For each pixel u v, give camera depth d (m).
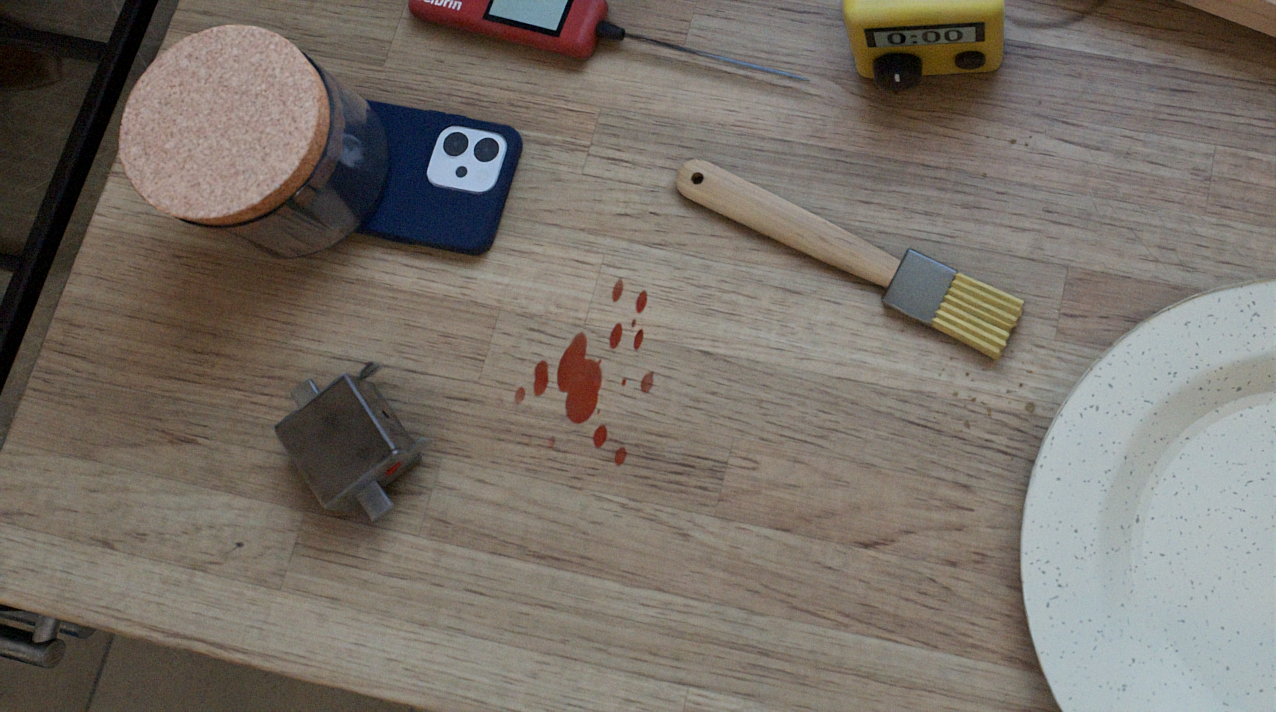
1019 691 0.582
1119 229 0.644
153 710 1.453
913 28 0.607
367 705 1.449
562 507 0.612
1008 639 0.589
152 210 0.663
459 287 0.646
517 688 0.588
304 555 0.609
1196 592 0.587
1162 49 0.672
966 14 0.602
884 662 0.587
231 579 0.606
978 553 0.600
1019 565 0.598
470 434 0.624
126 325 0.645
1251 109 0.661
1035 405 0.620
